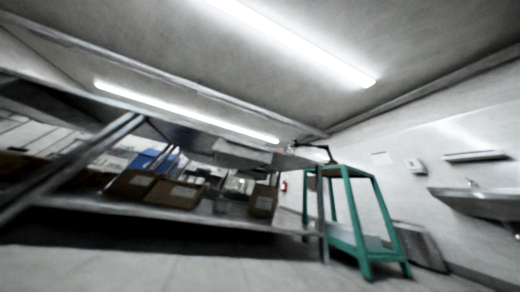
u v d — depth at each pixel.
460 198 0.888
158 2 1.276
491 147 1.000
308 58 1.508
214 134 0.797
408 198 1.278
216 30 1.413
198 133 0.862
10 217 0.395
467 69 1.216
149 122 0.829
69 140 3.222
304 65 1.595
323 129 2.880
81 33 1.759
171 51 1.759
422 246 0.958
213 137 0.881
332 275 0.573
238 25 1.331
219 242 0.674
